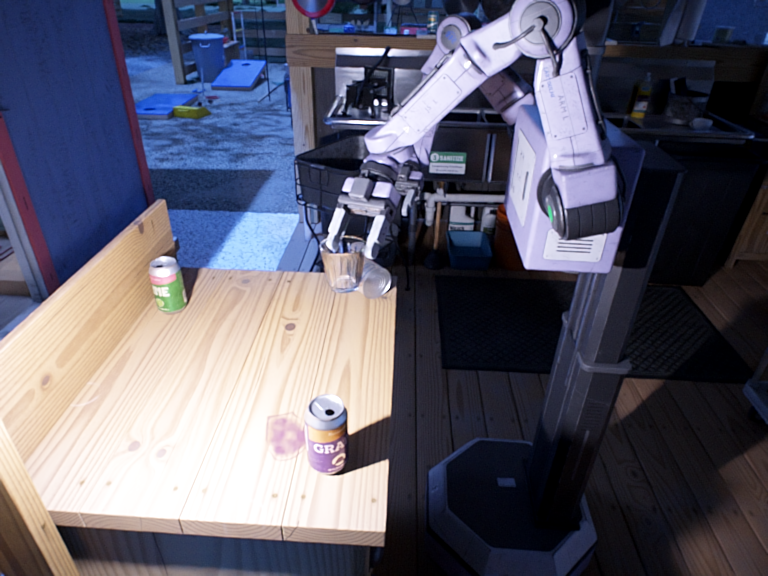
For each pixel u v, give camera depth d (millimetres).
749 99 3359
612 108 3240
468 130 2796
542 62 738
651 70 3139
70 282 938
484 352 2574
